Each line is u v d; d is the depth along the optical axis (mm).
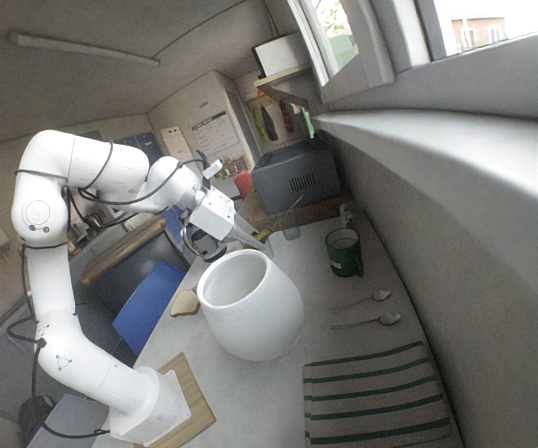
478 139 56
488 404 75
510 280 78
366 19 148
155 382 252
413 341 237
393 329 274
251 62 2855
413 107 175
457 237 151
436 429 108
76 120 1663
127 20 800
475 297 122
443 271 186
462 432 96
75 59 831
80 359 160
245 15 1357
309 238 620
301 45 583
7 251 896
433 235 204
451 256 166
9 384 438
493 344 88
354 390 205
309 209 815
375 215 493
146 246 1284
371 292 362
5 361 475
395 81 187
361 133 163
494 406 68
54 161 166
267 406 241
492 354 87
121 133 2466
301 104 1421
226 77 3142
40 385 596
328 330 332
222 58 2262
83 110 1580
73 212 1639
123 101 2051
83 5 491
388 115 183
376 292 349
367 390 197
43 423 97
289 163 738
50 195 163
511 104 56
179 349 403
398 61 159
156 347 424
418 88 149
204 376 323
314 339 327
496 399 69
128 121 2619
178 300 559
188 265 1531
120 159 245
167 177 313
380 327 290
